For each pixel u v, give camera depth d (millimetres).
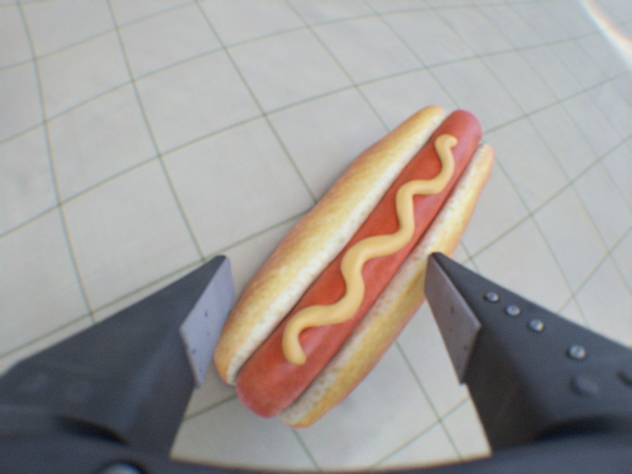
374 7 234
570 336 63
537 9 294
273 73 195
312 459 133
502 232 185
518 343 64
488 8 270
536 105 231
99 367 60
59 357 61
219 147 173
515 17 276
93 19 192
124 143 166
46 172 153
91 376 57
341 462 134
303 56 203
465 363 79
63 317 133
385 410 144
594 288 185
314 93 194
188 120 176
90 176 157
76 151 160
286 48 203
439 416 146
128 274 146
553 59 263
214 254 156
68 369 58
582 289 183
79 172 157
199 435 129
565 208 201
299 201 171
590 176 218
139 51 187
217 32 201
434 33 235
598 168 224
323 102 193
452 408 149
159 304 86
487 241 181
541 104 233
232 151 174
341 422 140
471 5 265
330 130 187
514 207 192
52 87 170
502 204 191
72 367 58
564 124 231
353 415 142
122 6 200
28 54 175
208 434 129
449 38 237
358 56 211
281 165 175
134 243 151
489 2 275
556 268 184
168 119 174
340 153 183
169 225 156
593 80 268
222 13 208
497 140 208
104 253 147
